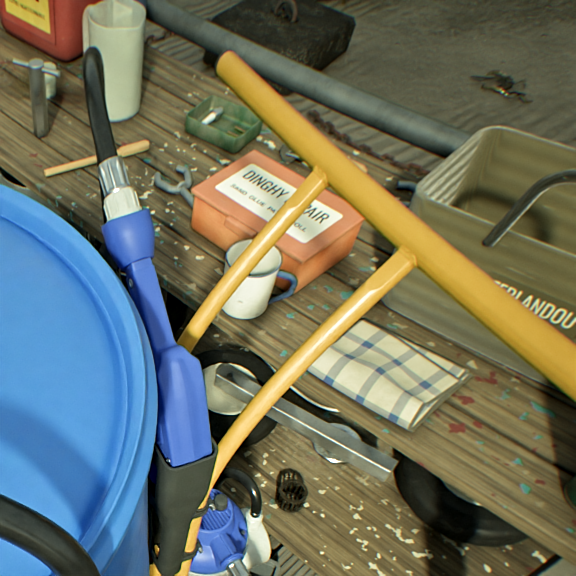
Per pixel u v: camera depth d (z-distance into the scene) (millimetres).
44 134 1295
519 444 861
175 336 1532
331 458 1311
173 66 1428
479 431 869
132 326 448
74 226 1603
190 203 1157
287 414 1260
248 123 1282
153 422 414
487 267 860
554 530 787
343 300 1017
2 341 439
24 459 387
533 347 441
